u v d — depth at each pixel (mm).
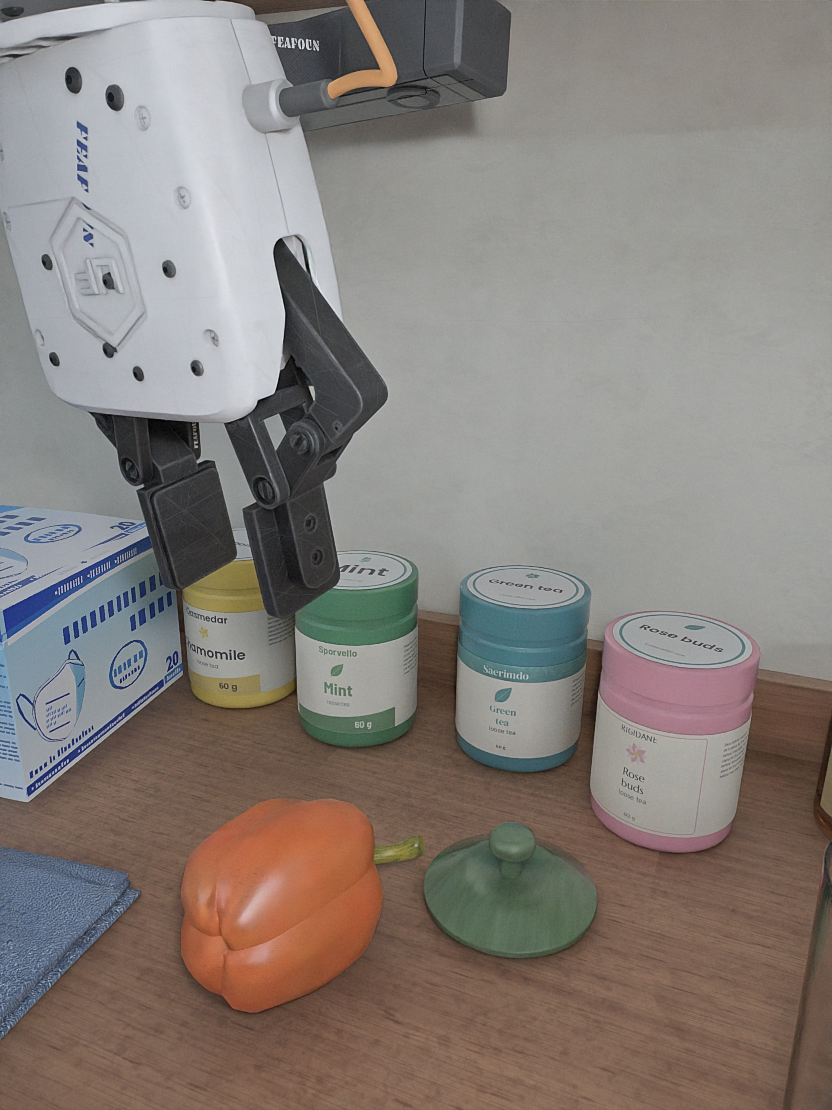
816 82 454
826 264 477
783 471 518
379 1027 345
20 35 208
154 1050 334
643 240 509
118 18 206
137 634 569
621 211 509
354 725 532
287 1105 313
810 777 518
